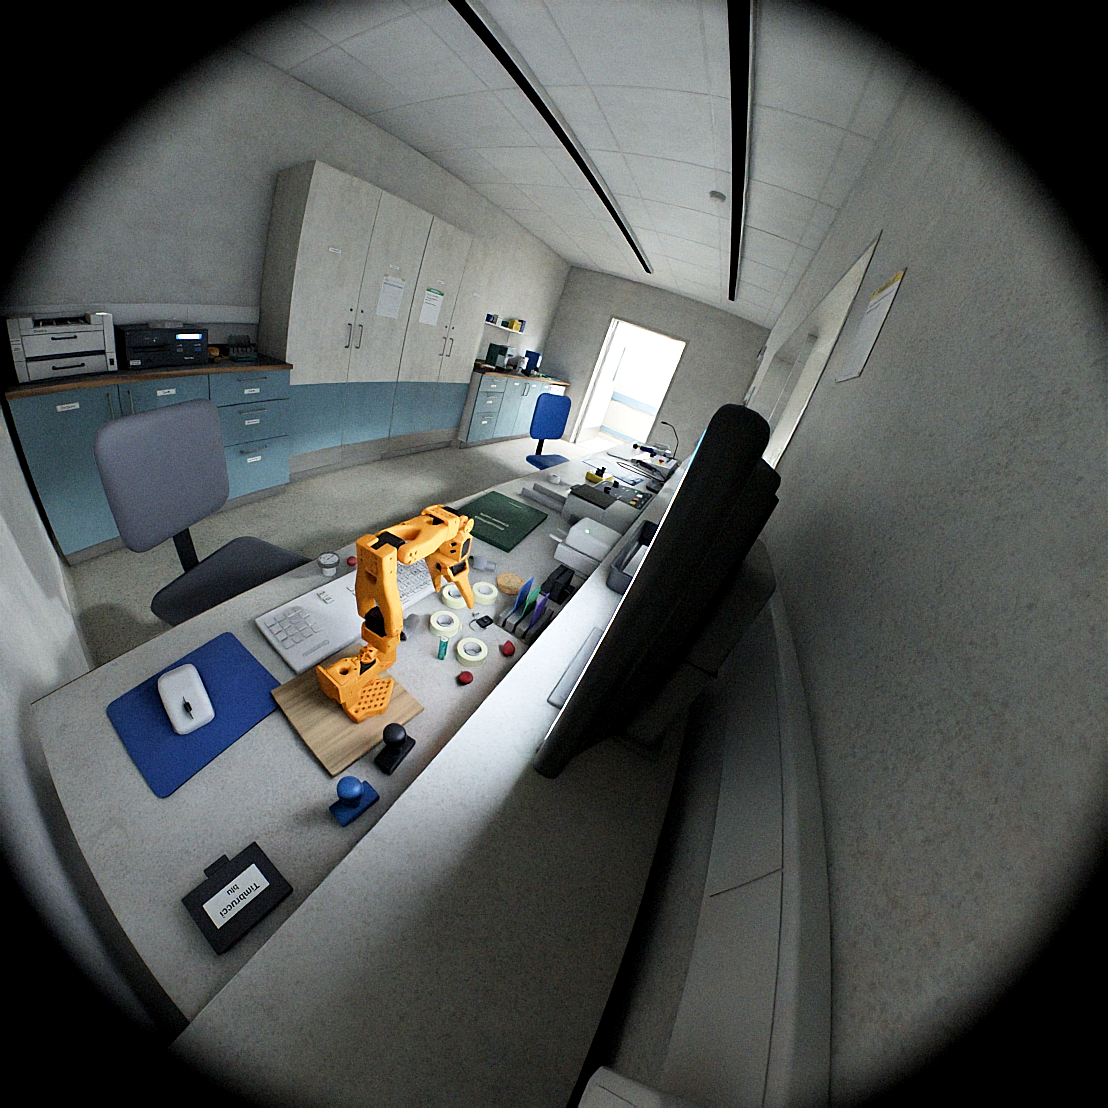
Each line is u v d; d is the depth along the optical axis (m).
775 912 0.132
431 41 0.730
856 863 0.129
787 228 1.562
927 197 0.284
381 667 0.504
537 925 0.227
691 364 4.459
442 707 0.532
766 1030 0.081
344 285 1.751
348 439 2.495
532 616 0.737
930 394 0.238
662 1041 0.137
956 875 0.077
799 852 0.151
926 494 0.215
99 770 0.233
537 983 0.187
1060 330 0.094
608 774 0.376
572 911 0.243
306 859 0.290
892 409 0.311
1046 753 0.068
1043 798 0.061
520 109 1.200
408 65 0.879
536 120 1.283
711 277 3.018
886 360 0.356
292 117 1.033
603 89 0.942
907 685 0.166
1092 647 0.064
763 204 1.438
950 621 0.151
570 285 4.625
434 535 0.464
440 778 0.317
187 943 0.167
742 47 0.508
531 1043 0.147
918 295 0.291
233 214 1.177
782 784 0.204
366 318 2.042
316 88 0.987
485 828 0.289
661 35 0.582
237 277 1.430
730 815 0.238
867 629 0.234
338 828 0.333
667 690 0.377
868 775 0.160
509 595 0.818
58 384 0.671
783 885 0.142
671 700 0.379
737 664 0.417
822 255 1.359
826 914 0.119
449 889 0.234
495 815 0.303
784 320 2.377
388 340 2.317
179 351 1.142
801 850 0.152
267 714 0.404
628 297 4.398
